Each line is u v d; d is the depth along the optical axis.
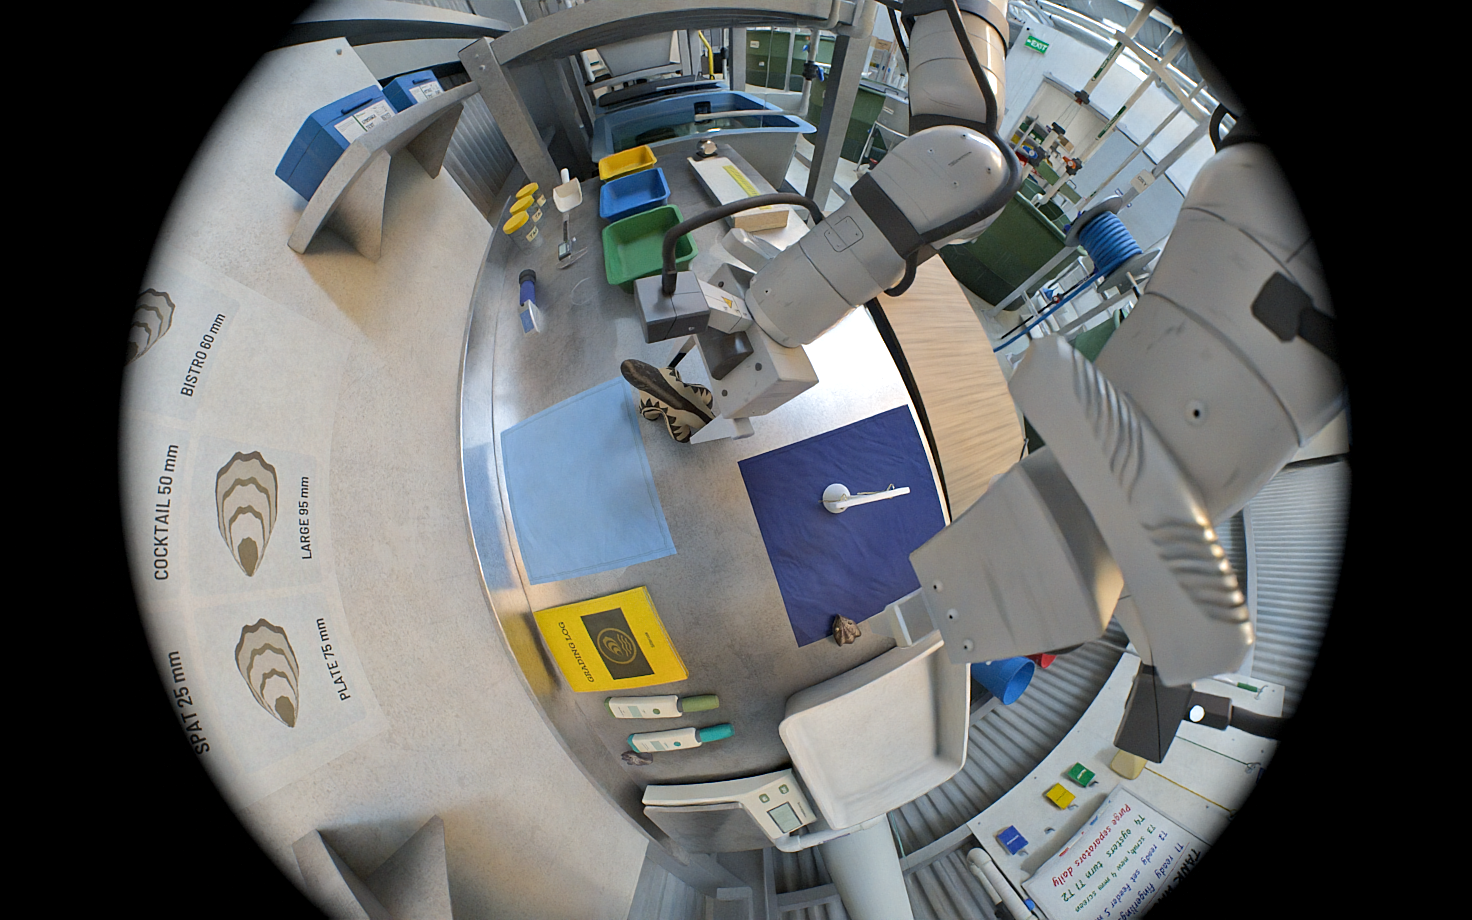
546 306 0.413
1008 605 0.052
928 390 0.449
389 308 0.185
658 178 0.435
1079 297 1.407
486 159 0.446
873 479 0.360
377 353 0.175
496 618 0.252
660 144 0.614
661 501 0.358
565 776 0.218
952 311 0.482
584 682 0.299
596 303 0.409
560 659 0.304
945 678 0.287
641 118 0.862
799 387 0.230
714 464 0.365
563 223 0.453
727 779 0.275
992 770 0.408
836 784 0.261
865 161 1.690
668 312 0.153
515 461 0.366
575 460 0.366
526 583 0.336
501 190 0.604
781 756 0.286
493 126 0.391
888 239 0.116
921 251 0.111
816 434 0.371
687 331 0.171
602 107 0.832
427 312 0.280
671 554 0.347
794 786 0.247
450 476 0.328
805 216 1.096
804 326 0.189
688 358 0.389
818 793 0.214
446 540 0.281
